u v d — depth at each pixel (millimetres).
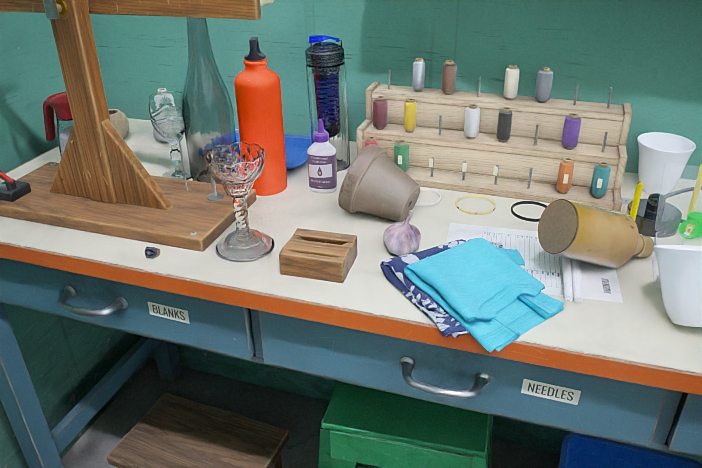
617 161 1017
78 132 958
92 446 1561
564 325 748
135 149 1275
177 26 1300
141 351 1615
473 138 1100
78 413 1407
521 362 768
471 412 1044
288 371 1688
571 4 1039
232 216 980
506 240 927
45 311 1055
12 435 1360
